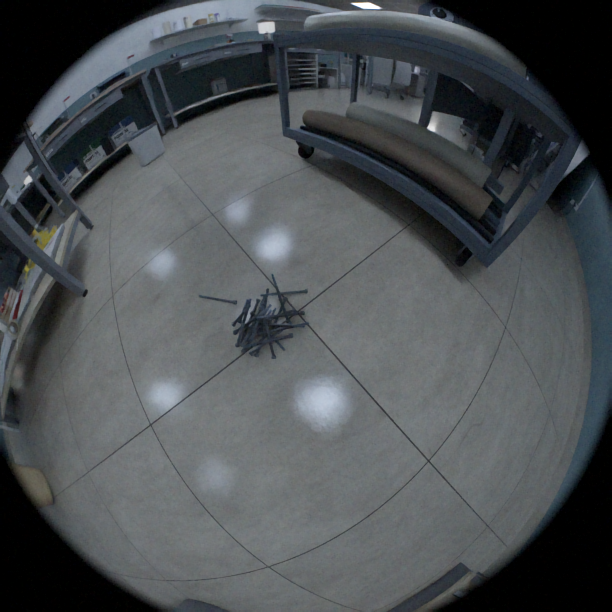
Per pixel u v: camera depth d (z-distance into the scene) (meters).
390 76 1.416
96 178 1.273
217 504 0.272
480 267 0.475
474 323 0.405
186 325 0.442
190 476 0.298
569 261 0.501
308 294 0.459
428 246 0.507
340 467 0.309
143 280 0.507
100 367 0.397
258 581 0.159
